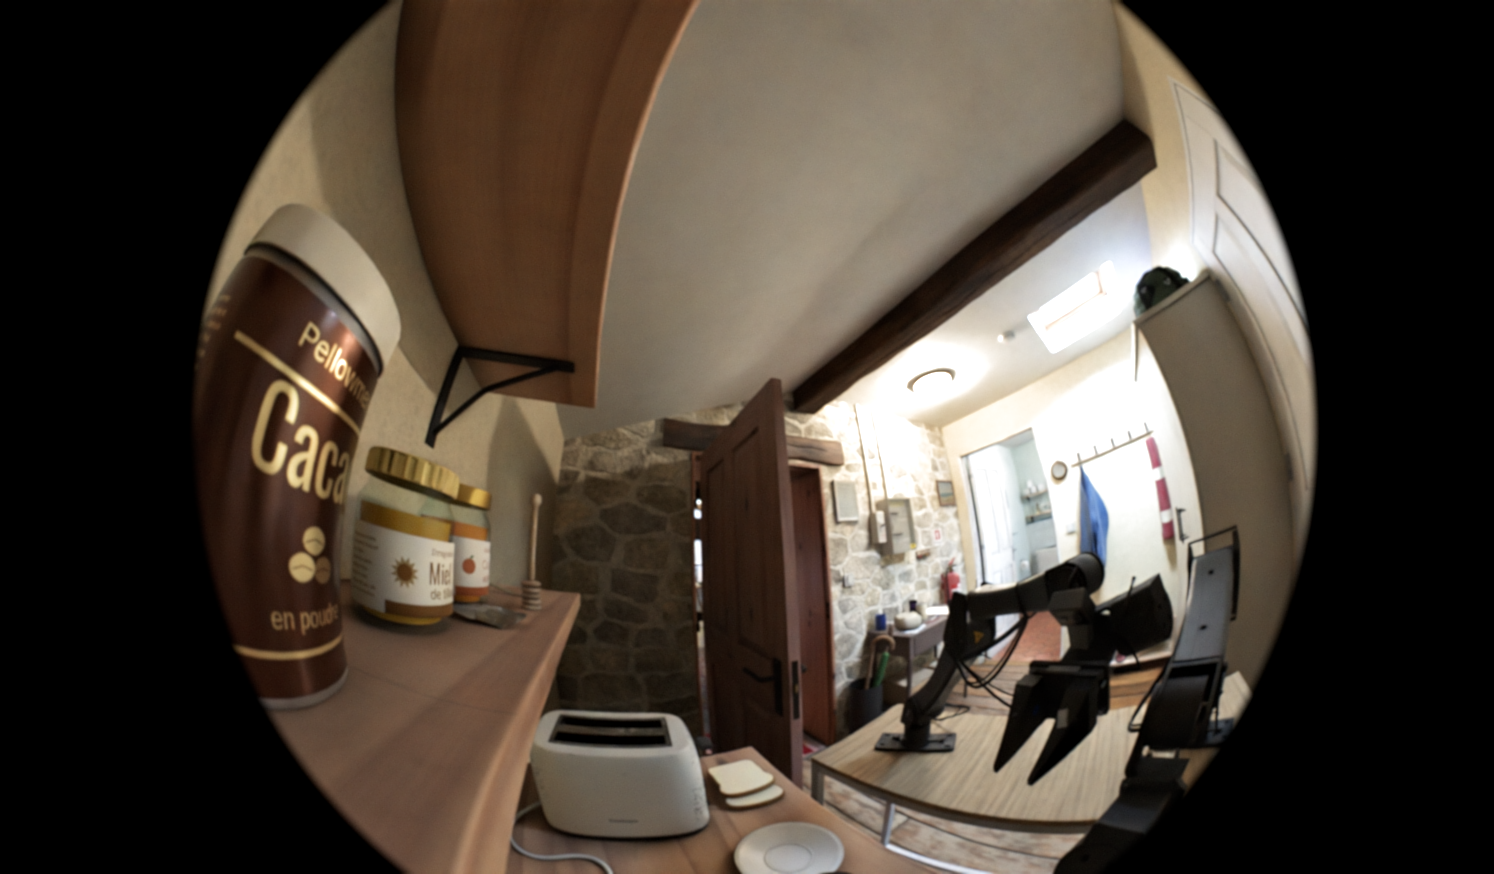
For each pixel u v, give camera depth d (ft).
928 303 3.859
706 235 2.049
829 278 3.185
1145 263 2.185
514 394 1.318
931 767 1.081
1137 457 3.699
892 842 1.381
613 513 4.438
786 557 2.538
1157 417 2.340
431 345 0.710
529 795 0.645
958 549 7.936
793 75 0.973
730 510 3.776
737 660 3.051
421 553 0.308
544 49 0.190
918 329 4.298
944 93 1.069
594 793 0.660
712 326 3.310
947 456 9.299
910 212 2.384
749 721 2.580
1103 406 4.681
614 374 3.388
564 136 0.387
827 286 3.334
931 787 0.882
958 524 8.337
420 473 0.342
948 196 2.209
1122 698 1.548
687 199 1.672
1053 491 5.810
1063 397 5.786
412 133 0.190
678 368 3.919
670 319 2.888
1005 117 1.180
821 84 1.047
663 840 0.608
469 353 0.952
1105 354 4.585
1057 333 5.111
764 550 2.921
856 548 6.245
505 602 0.702
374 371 0.172
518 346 0.997
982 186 2.079
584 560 3.996
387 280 0.388
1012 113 1.118
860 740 1.666
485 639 0.363
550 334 0.971
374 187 0.196
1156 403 2.211
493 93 0.228
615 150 0.451
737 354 4.205
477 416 1.234
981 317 4.564
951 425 9.220
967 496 8.337
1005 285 3.772
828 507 6.306
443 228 0.465
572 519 4.124
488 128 0.295
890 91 1.100
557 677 3.089
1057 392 5.958
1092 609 0.518
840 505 6.386
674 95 0.952
